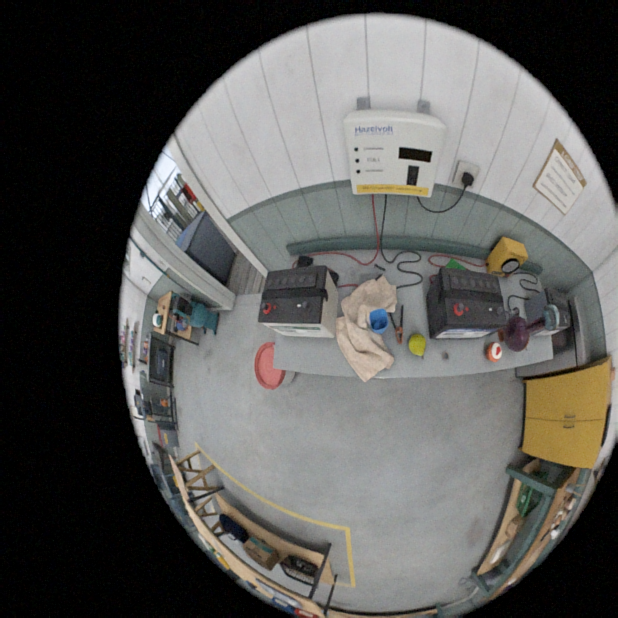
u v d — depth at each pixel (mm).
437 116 244
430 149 277
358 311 606
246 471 1045
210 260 1220
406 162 320
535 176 265
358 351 624
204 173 217
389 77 158
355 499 1050
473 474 1058
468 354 640
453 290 496
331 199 532
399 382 1308
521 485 772
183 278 719
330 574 567
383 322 668
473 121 221
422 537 890
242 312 1490
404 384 1304
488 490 980
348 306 650
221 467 997
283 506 976
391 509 1016
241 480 999
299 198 505
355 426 1227
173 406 1083
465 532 844
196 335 1435
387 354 592
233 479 980
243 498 921
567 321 457
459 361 635
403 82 168
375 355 609
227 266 1569
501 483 977
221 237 1344
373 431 1215
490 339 652
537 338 641
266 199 469
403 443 1184
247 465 1069
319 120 260
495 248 635
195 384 1255
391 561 788
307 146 329
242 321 1463
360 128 241
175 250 522
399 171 346
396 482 1093
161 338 1071
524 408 1162
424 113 242
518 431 1115
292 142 302
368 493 1068
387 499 1048
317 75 129
